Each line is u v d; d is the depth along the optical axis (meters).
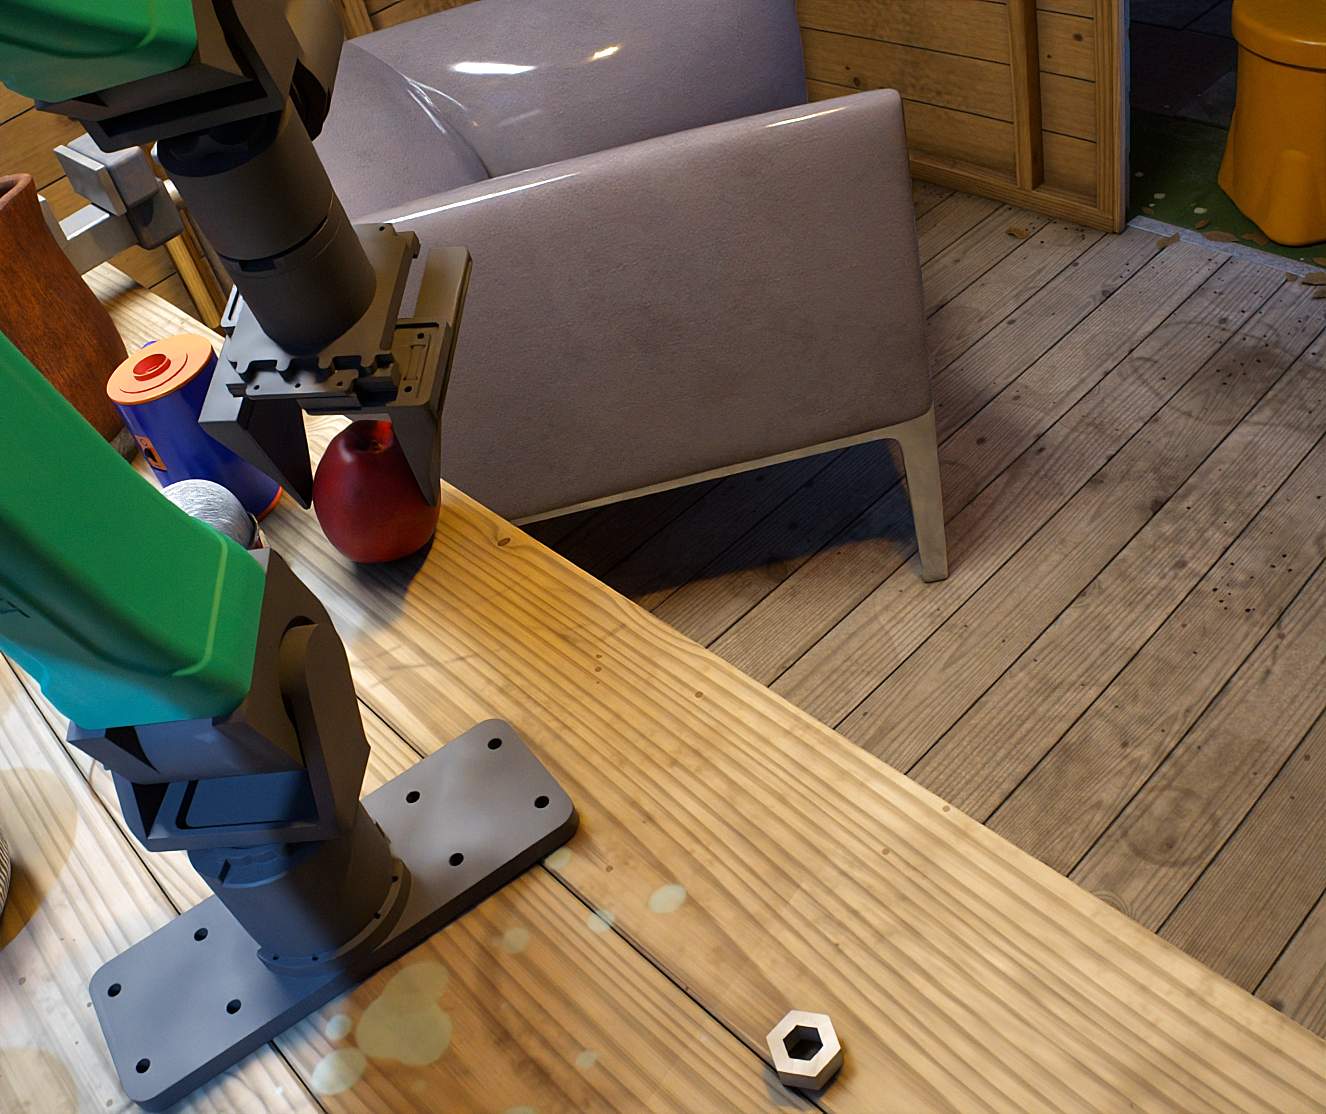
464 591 0.613
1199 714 1.497
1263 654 1.539
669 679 0.543
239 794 0.438
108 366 0.732
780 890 0.455
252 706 0.381
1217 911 1.306
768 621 1.770
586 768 0.516
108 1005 0.463
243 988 0.458
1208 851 1.361
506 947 0.462
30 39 0.335
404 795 0.511
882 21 2.462
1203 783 1.426
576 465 1.526
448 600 0.611
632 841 0.485
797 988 0.425
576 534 1.996
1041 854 1.409
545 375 1.435
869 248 1.381
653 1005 0.432
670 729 0.522
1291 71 1.977
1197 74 2.723
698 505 1.985
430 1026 0.444
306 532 0.676
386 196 1.448
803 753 0.498
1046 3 2.150
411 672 0.579
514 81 1.750
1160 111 2.628
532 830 0.485
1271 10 2.009
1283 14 1.989
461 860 0.488
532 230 1.319
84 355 0.712
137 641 0.343
